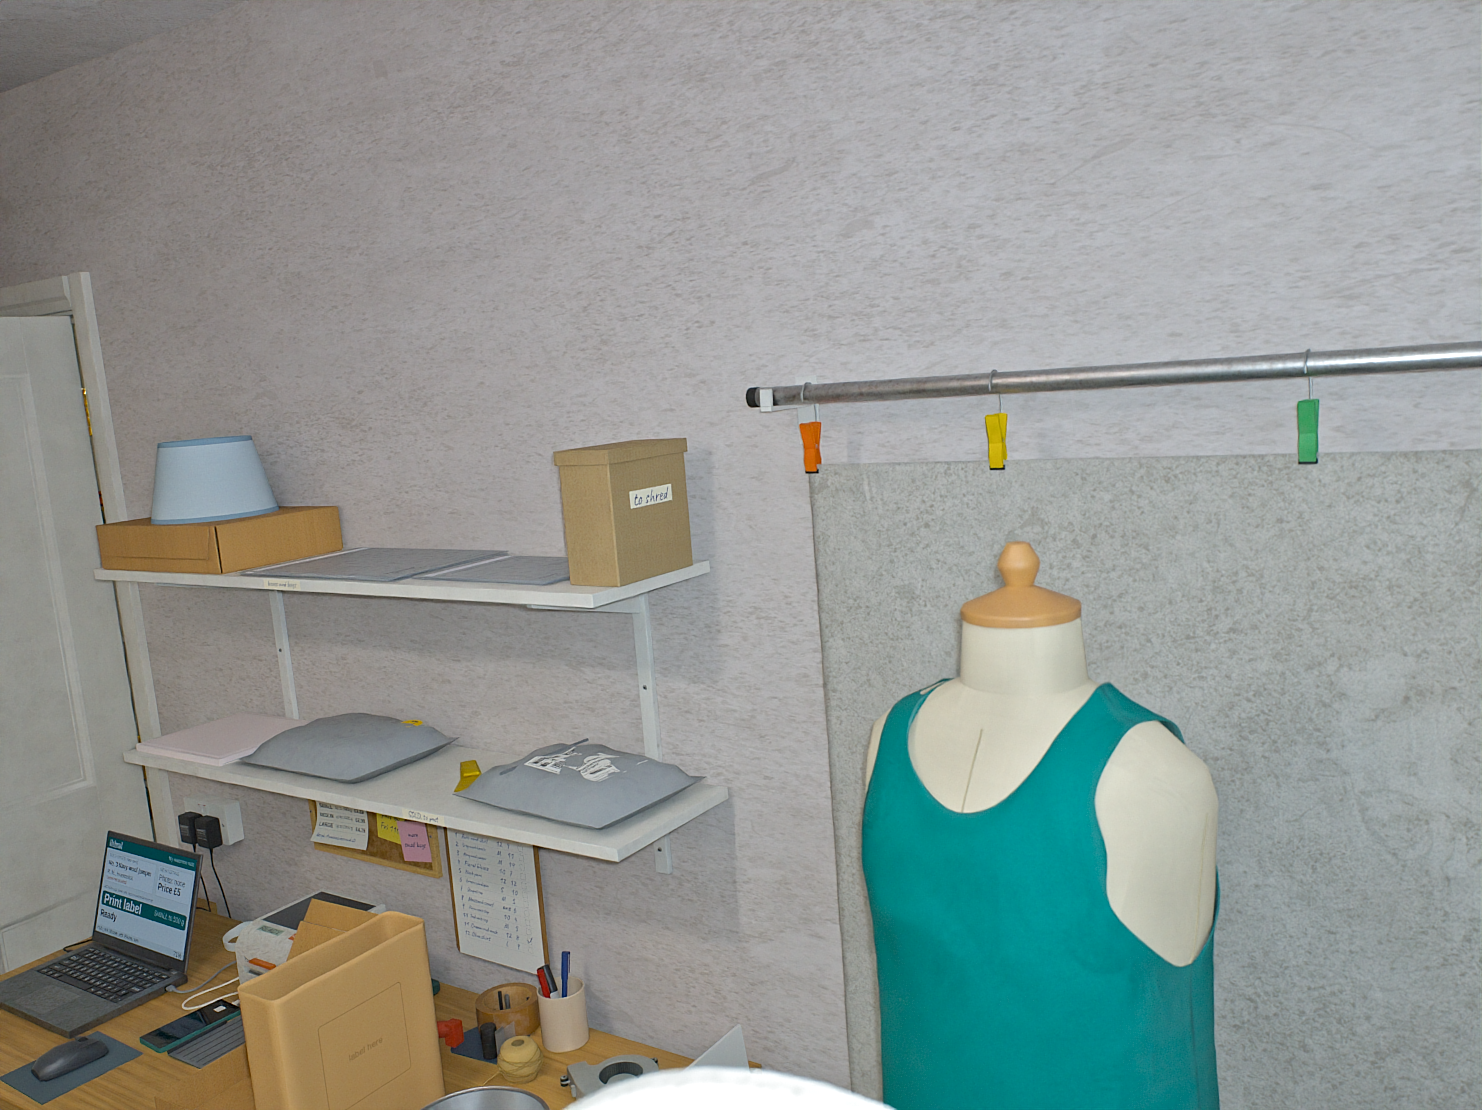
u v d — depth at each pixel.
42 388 2.555
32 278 2.666
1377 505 1.225
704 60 1.658
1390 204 1.249
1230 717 1.341
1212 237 1.347
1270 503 1.280
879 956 1.199
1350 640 1.260
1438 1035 1.281
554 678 2.012
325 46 2.050
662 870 1.938
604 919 2.045
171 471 2.103
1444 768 1.233
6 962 2.536
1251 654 1.317
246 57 2.162
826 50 1.558
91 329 2.551
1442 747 1.232
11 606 2.528
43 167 2.569
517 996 2.094
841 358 1.622
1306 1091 1.364
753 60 1.617
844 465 1.550
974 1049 1.083
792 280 1.642
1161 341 1.395
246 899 2.627
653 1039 2.031
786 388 1.567
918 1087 1.160
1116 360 1.427
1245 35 1.295
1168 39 1.337
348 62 2.027
